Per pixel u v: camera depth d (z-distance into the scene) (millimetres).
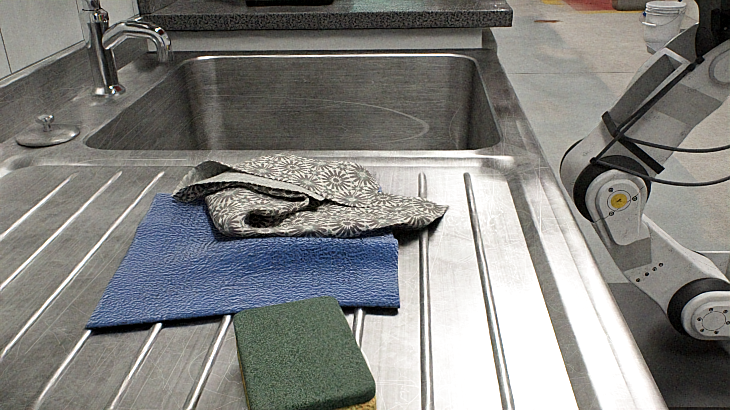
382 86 1172
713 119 3392
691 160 2915
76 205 643
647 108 1218
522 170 678
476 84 1064
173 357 431
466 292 491
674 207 2508
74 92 948
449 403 387
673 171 2812
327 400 343
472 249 548
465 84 1144
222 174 625
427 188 659
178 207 620
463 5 1214
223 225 546
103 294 491
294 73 1173
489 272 515
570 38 5183
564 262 513
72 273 524
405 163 714
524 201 614
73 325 466
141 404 393
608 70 4300
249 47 1230
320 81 1175
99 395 401
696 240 2279
